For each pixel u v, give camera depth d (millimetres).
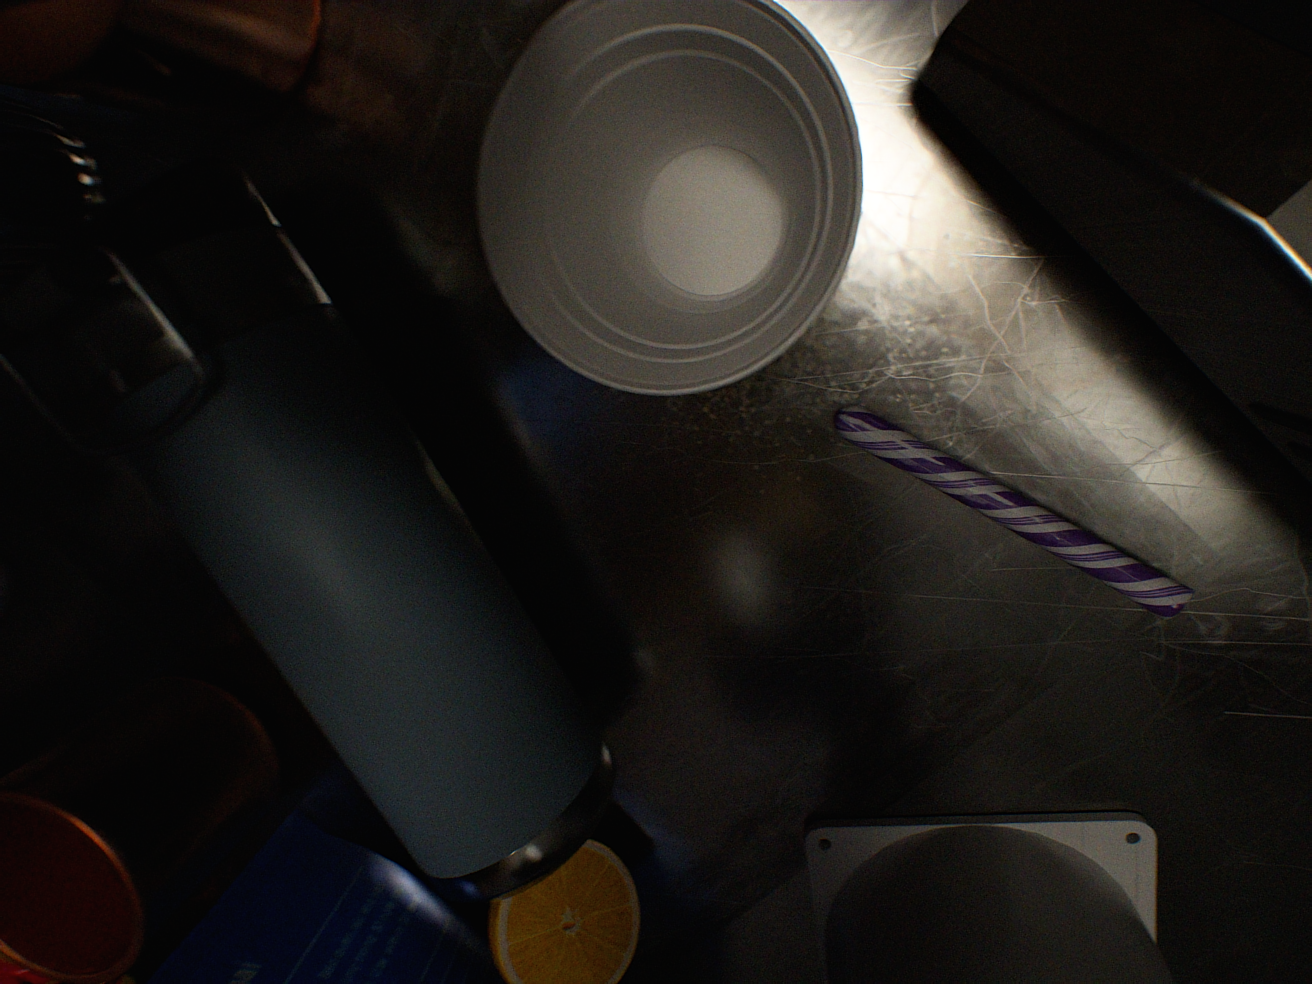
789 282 184
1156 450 256
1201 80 155
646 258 261
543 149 178
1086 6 170
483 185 163
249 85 250
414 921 335
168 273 215
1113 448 258
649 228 262
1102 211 193
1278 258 147
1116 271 221
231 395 220
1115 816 292
